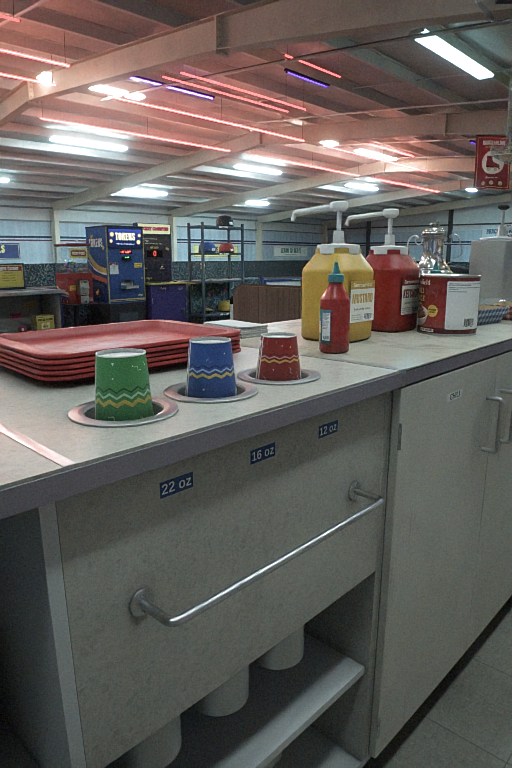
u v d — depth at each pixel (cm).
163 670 68.1
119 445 57.8
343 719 118.3
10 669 69.1
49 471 50.7
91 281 566.2
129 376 66.6
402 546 108.4
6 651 68.8
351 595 110.9
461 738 135.2
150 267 632.9
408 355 110.8
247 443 73.1
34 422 65.9
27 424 65.1
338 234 127.1
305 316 130.3
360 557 100.4
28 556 56.8
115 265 576.9
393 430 100.4
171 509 65.1
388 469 102.9
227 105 1318.7
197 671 72.8
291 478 81.3
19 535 57.6
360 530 98.8
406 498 106.2
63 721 58.7
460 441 121.7
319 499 87.6
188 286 654.7
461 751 131.3
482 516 140.8
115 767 88.0
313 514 87.0
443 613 131.6
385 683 113.5
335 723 120.3
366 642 110.2
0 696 75.1
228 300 752.5
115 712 63.4
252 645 80.8
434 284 137.4
